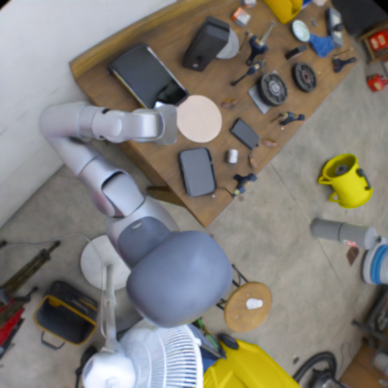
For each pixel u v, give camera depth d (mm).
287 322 2108
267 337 2028
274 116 780
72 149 384
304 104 832
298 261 2077
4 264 1223
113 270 1433
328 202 2179
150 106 593
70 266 1382
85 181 398
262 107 750
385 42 2089
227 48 686
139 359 546
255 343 1980
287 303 2077
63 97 625
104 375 464
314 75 820
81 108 357
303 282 2132
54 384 1359
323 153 2111
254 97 736
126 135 365
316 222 2063
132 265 406
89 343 1445
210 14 667
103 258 1412
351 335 2645
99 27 447
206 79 680
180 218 1628
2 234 1212
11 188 881
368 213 2506
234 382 1377
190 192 671
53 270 1342
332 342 2478
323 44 835
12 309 918
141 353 558
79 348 1419
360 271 2543
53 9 310
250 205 1827
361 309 2665
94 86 567
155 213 435
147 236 407
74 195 1368
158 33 613
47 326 1152
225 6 684
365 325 2450
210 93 688
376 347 2570
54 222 1332
